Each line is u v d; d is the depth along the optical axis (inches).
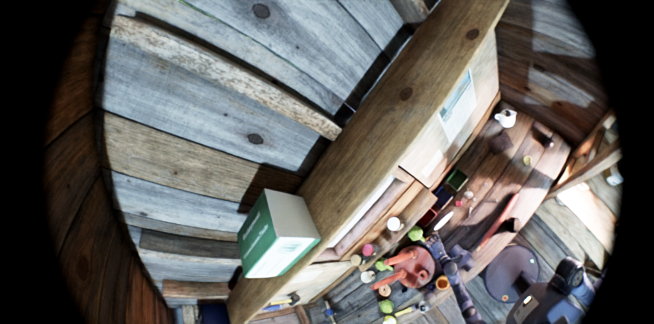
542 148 26.46
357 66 19.63
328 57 17.54
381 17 16.60
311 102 20.04
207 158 17.85
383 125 16.15
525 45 17.32
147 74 10.00
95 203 9.67
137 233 17.18
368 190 15.54
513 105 33.89
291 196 20.10
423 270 39.15
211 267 29.02
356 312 50.01
